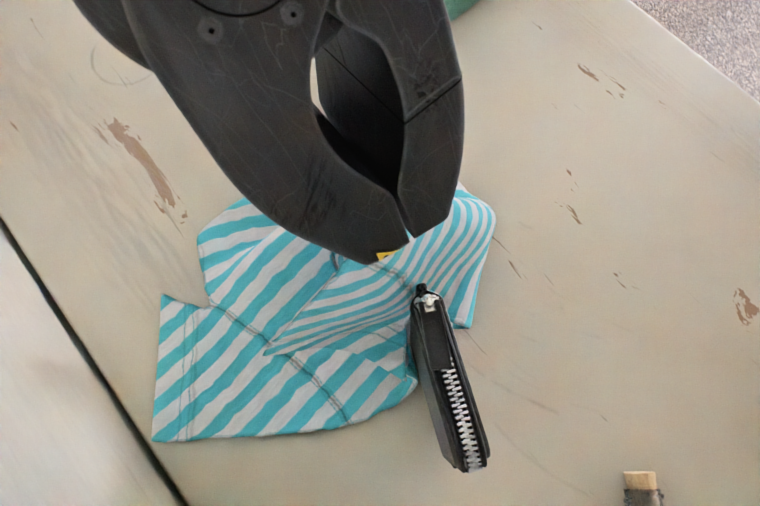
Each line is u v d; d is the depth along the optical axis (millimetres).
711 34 1357
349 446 328
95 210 383
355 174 147
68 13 438
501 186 377
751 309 345
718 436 322
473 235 294
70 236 377
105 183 389
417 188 163
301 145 134
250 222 365
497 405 332
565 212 369
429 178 162
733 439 321
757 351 337
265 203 140
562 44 412
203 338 347
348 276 219
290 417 330
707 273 353
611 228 365
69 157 397
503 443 325
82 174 392
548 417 329
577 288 353
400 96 138
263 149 131
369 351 315
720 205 367
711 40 1351
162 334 350
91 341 354
